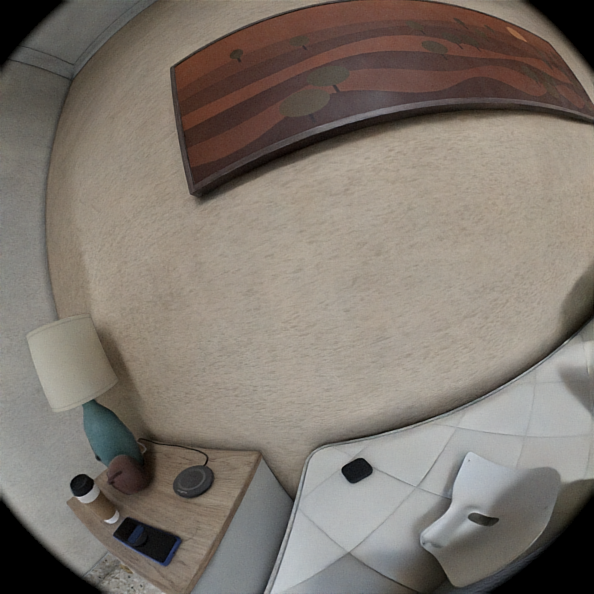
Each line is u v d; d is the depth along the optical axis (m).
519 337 0.271
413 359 0.320
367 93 0.257
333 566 0.093
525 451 0.114
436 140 0.269
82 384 0.277
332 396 0.355
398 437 0.277
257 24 0.263
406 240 0.303
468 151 0.258
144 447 0.424
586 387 0.094
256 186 0.338
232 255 0.359
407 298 0.312
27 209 0.434
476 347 0.294
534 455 0.098
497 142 0.239
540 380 0.191
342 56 0.251
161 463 0.364
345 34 0.239
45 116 0.402
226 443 0.422
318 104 0.275
